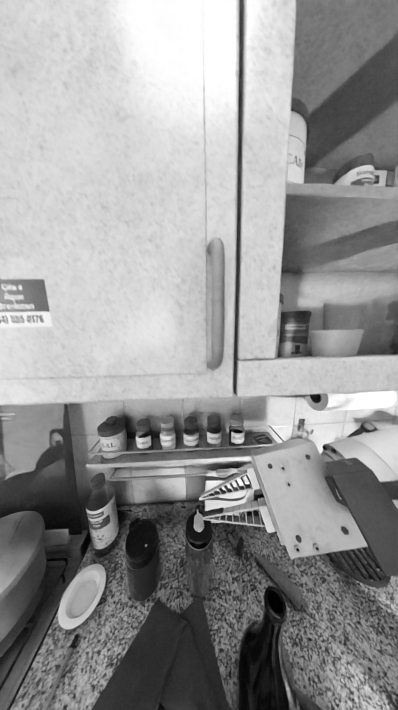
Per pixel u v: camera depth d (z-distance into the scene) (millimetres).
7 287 158
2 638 301
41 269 157
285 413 520
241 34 140
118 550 465
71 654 308
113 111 138
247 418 517
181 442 485
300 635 321
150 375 182
